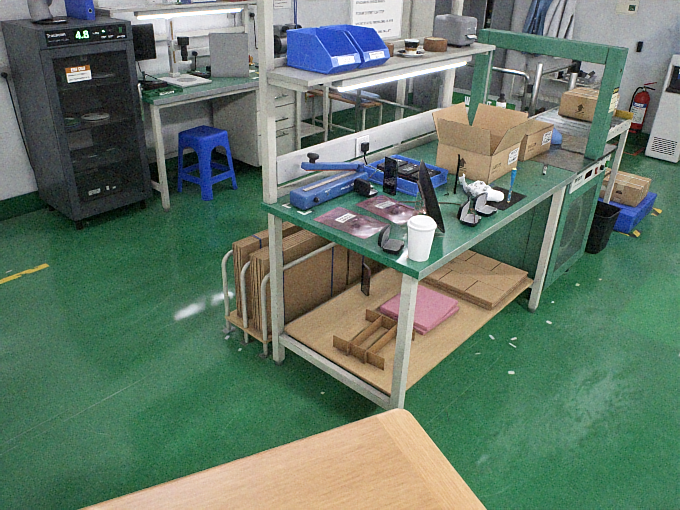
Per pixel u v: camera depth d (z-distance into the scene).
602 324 2.959
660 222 4.129
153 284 3.164
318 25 5.388
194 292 3.106
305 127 5.382
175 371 2.533
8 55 3.451
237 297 2.721
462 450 2.185
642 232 3.967
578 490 2.030
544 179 2.561
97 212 3.718
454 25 2.539
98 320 2.848
